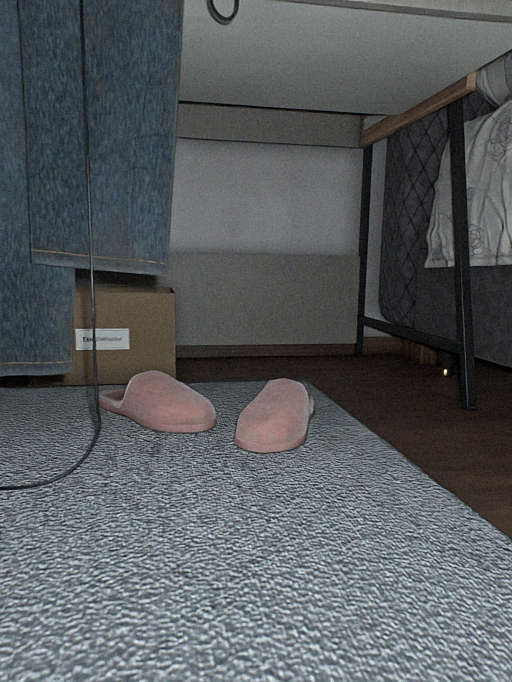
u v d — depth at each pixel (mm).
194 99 1093
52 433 812
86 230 624
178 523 542
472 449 793
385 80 964
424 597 430
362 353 1545
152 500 592
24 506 575
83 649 368
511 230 959
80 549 492
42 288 622
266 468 687
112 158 616
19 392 1054
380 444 786
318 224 1498
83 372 1149
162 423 816
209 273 1431
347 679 346
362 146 1445
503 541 519
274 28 756
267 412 750
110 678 344
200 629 389
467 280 1016
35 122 586
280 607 414
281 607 414
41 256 602
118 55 599
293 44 810
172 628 389
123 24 593
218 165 1425
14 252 620
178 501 591
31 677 344
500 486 663
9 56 593
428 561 482
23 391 1062
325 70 917
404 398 1081
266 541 510
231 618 401
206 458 719
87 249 627
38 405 964
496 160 1026
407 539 519
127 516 555
